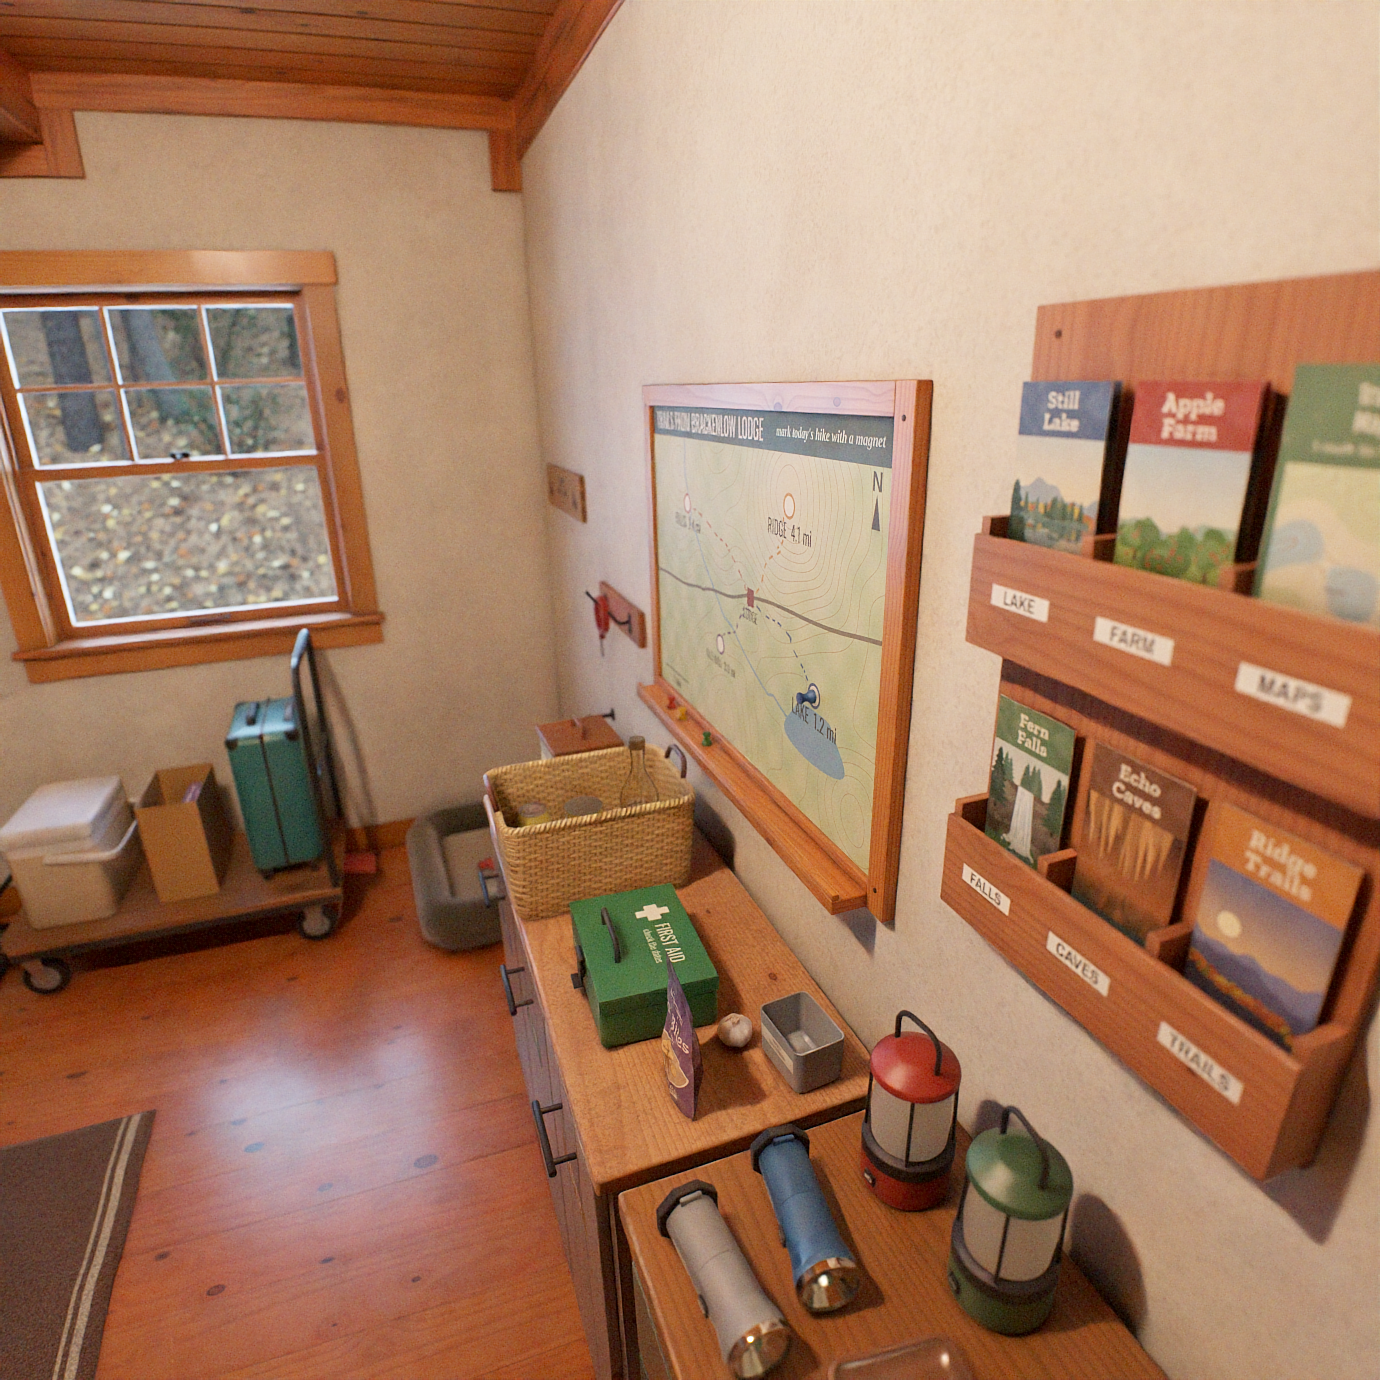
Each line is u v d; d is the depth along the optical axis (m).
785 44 1.059
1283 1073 0.533
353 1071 2.231
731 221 1.286
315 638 2.998
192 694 2.923
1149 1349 0.755
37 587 2.653
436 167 2.686
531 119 2.465
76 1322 1.580
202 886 2.660
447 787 3.371
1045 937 0.740
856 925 1.213
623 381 1.954
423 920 2.691
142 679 2.850
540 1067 1.547
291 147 2.530
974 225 0.785
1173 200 0.587
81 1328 1.570
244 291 2.700
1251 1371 0.648
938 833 0.984
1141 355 0.618
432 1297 1.653
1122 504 0.628
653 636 1.924
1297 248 0.511
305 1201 1.859
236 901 2.639
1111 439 0.643
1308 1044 0.524
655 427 1.737
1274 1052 0.538
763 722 1.407
